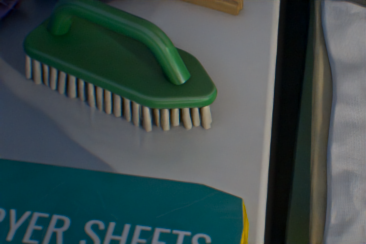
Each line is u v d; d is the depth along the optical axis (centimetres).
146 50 69.6
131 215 52.4
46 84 70.7
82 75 67.6
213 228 52.2
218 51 75.4
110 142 67.1
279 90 132.7
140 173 65.1
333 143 70.3
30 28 75.7
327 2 83.0
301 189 132.4
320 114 73.2
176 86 67.0
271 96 72.3
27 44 69.2
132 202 53.1
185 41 76.0
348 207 65.6
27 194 53.0
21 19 76.5
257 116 70.2
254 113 70.4
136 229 51.7
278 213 149.0
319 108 73.6
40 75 70.6
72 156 65.8
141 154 66.4
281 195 146.4
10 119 68.0
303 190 132.5
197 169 65.8
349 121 72.5
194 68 68.5
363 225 64.5
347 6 82.9
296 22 125.1
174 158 66.4
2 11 73.6
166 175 65.1
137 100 66.4
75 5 67.4
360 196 66.5
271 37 77.3
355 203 65.8
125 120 68.8
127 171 65.1
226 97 71.5
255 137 68.6
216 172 65.7
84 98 69.7
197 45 75.8
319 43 79.7
